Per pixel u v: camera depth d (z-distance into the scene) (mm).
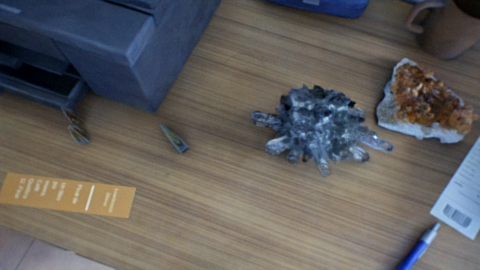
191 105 495
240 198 454
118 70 382
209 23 544
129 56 345
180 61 487
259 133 487
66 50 379
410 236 450
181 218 442
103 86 446
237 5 559
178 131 481
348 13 545
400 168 480
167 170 462
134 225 436
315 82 519
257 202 454
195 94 502
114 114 485
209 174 463
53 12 351
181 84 506
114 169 459
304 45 540
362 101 512
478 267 441
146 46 372
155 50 395
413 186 472
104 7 356
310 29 551
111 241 428
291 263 431
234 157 473
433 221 458
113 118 483
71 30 345
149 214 442
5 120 473
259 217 448
